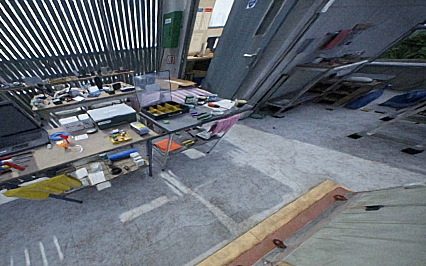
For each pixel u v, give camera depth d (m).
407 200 0.684
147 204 1.112
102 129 0.753
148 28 2.247
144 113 0.914
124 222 1.012
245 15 1.305
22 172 0.527
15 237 0.982
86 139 0.686
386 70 2.608
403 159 1.293
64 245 0.919
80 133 0.740
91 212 1.091
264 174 1.268
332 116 2.009
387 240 0.530
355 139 1.568
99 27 1.991
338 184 1.122
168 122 0.795
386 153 1.367
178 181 1.273
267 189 1.144
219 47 1.668
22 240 0.963
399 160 1.287
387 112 1.990
